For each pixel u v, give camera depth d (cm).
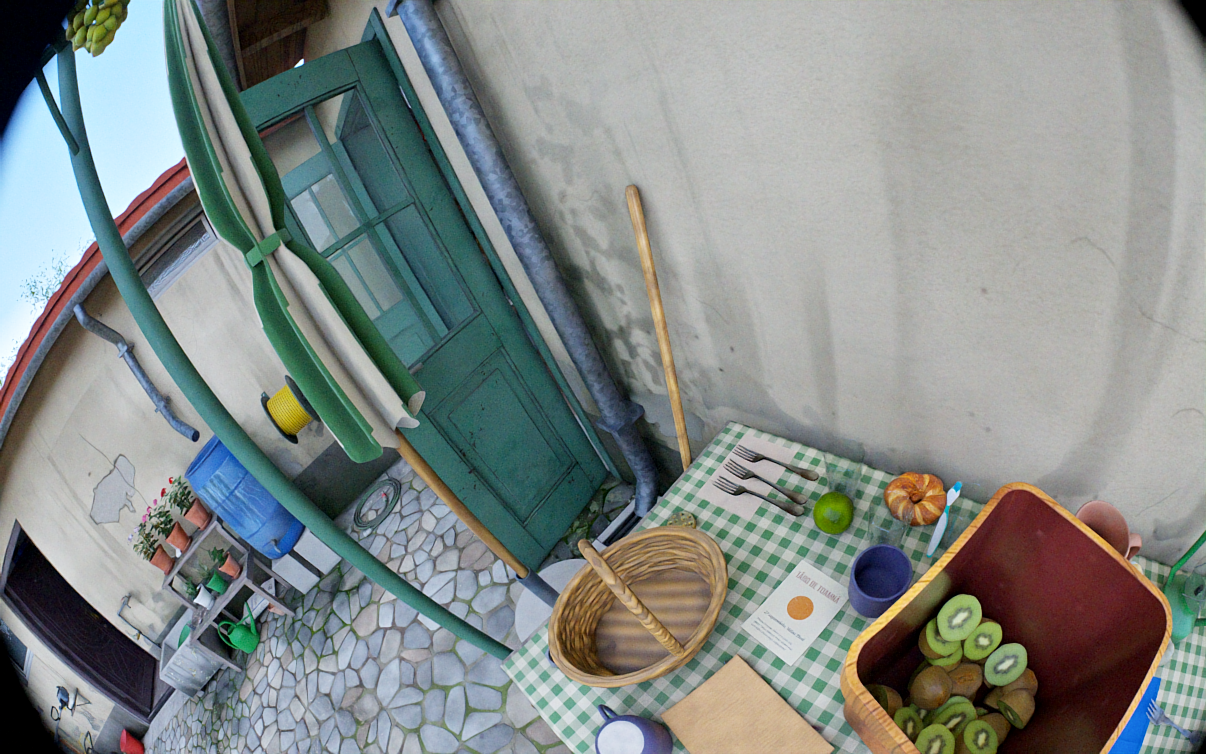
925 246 42.2
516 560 121.2
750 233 61.3
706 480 81.7
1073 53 13.2
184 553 153.1
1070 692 17.2
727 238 65.2
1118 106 12.5
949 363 49.3
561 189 84.9
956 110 28.4
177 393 159.5
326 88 78.0
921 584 24.9
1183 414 18.8
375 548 214.0
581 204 84.1
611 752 39.4
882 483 65.0
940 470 61.5
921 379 54.7
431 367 124.0
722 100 47.8
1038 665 24.9
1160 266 16.9
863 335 58.4
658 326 82.0
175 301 148.8
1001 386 44.0
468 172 105.8
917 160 35.9
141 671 136.3
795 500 67.3
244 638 164.0
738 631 55.8
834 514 58.4
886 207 42.9
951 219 37.3
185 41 25.5
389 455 278.4
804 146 45.2
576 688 56.2
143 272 131.2
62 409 84.6
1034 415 41.4
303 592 198.1
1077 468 37.9
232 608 193.4
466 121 73.9
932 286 44.8
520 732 111.1
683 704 49.0
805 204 51.2
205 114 36.8
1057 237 27.5
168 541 143.3
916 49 26.6
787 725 41.0
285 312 59.0
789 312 66.5
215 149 40.9
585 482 185.8
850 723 35.9
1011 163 27.3
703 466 84.8
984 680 29.9
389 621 166.9
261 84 62.0
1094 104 14.9
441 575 182.3
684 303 84.0
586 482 186.4
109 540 114.5
